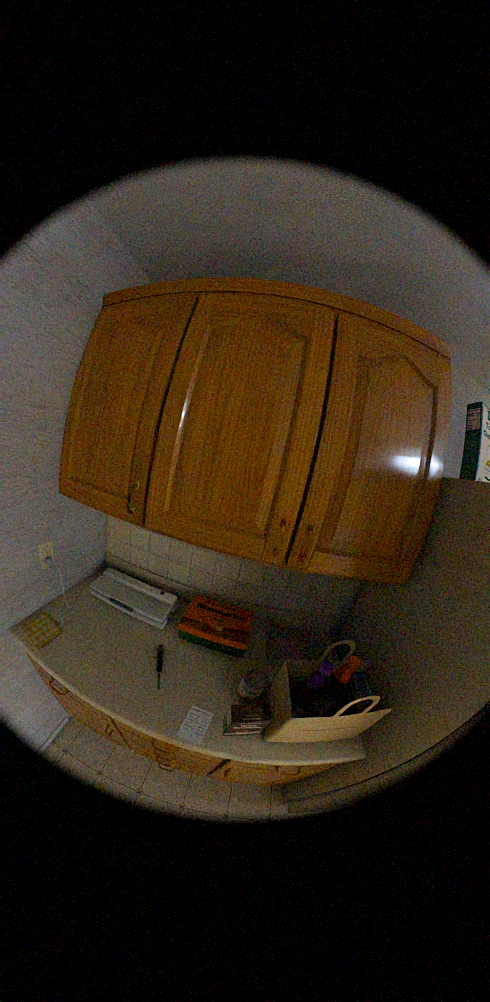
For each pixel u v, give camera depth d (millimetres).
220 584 849
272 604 831
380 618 551
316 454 443
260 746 274
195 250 440
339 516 447
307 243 349
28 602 432
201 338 432
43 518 518
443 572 360
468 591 259
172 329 437
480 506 287
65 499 617
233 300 406
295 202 205
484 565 238
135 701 337
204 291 428
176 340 440
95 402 493
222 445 461
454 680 175
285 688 357
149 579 883
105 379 481
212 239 386
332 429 423
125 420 486
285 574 805
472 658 166
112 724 320
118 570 905
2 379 264
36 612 453
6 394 292
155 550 871
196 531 494
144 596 737
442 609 315
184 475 482
